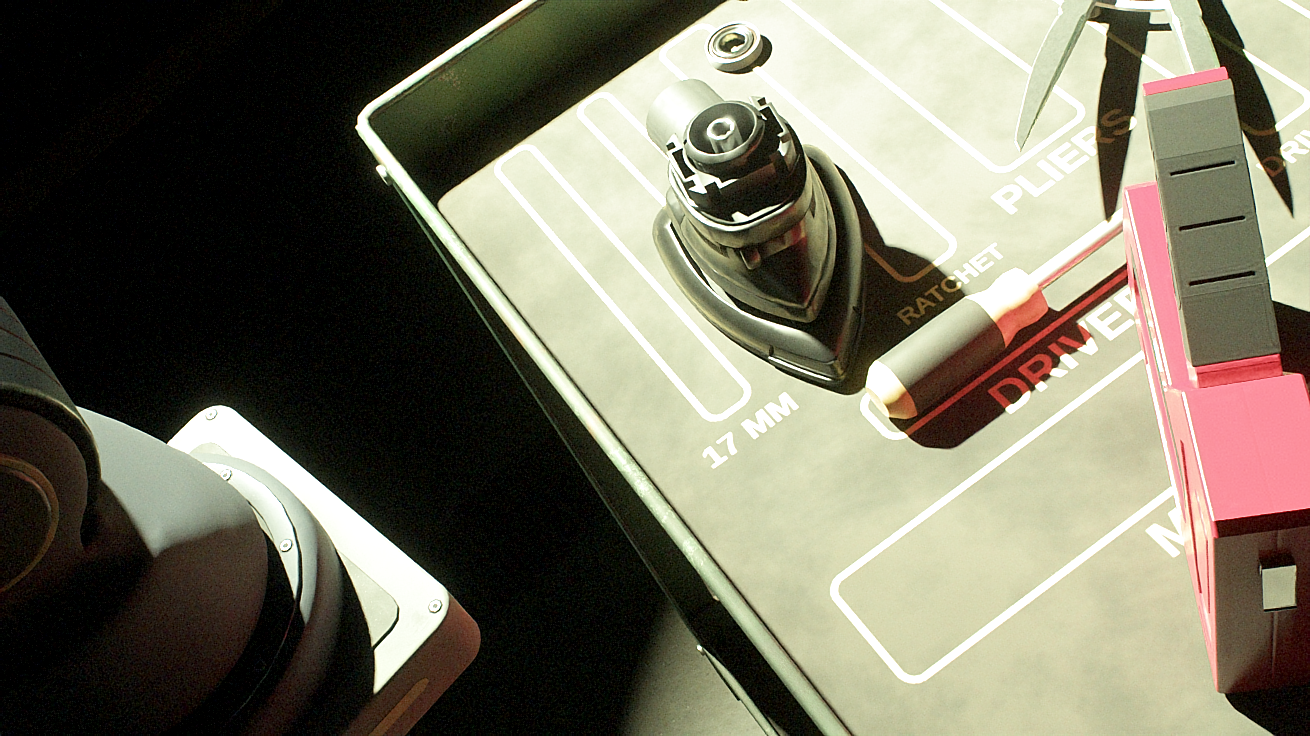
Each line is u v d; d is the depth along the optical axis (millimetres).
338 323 2016
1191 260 504
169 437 1992
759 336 717
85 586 454
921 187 758
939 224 742
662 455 716
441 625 521
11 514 415
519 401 1852
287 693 502
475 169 861
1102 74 764
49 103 2485
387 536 1799
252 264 2128
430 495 1814
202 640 481
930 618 631
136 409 2039
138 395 2052
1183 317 506
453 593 1734
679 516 695
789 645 643
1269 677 562
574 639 1649
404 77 2254
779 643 645
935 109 784
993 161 754
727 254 702
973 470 663
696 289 743
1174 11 745
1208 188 503
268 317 2061
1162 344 563
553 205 827
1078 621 612
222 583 486
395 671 515
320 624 515
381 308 2007
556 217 821
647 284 776
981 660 615
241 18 2456
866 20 834
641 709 1580
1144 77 755
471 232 834
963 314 675
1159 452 642
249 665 502
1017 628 618
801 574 660
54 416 421
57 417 422
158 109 2389
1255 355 500
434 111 856
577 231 811
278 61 2366
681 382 735
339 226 2118
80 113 2444
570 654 1640
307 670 508
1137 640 601
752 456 701
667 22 881
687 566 1283
